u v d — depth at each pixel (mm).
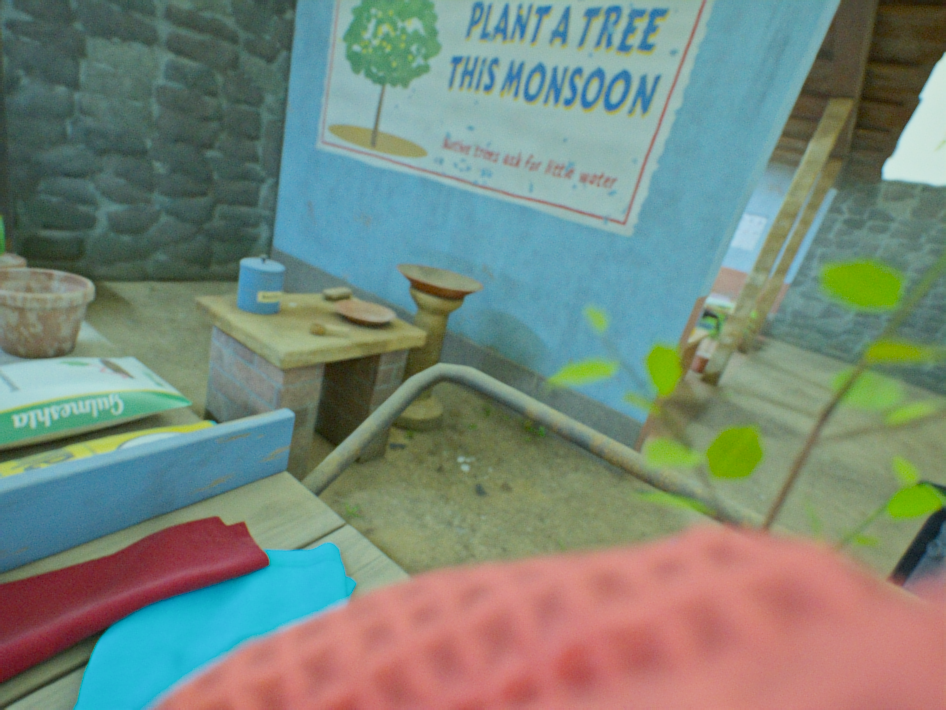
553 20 2236
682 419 3275
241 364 1529
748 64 1842
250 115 3214
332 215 3256
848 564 59
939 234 6670
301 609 387
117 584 377
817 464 3153
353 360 1806
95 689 295
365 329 1669
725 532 68
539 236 2407
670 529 2010
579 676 58
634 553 71
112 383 965
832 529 2382
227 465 487
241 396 1553
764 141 1841
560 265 2362
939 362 6825
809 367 6365
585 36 2163
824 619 54
